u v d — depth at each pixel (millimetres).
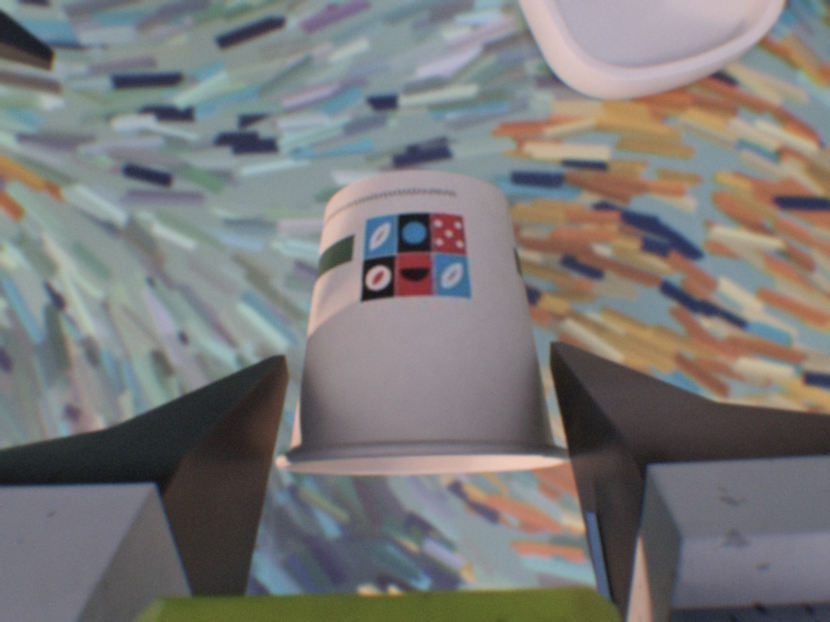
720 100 298
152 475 78
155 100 295
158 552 72
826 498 63
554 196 298
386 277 123
